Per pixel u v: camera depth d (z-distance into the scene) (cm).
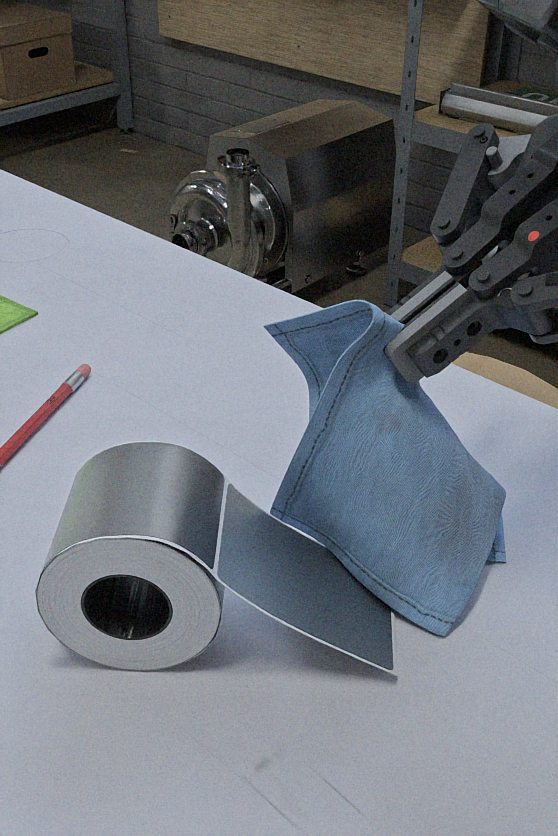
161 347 57.5
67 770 33.4
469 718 35.3
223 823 31.8
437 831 31.6
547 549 43.0
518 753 34.1
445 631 38.5
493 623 39.3
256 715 35.4
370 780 33.2
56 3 371.1
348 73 284.2
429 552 38.1
